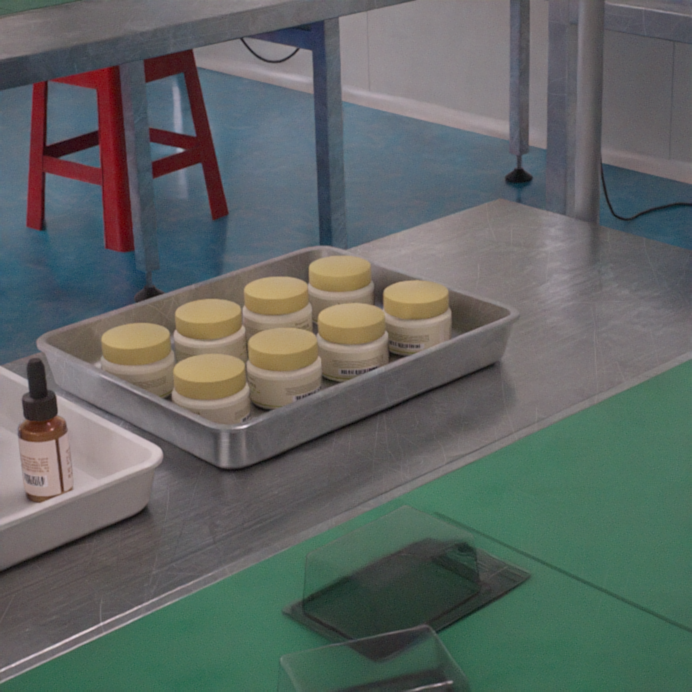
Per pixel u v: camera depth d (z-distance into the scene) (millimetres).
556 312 1420
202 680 923
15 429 1226
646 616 968
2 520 1023
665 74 4323
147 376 1253
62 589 1022
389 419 1233
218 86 5461
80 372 1258
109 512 1085
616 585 1001
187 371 1200
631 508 1090
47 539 1056
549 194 1875
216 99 5301
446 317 1328
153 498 1129
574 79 1816
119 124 3889
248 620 979
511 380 1292
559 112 1829
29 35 2556
